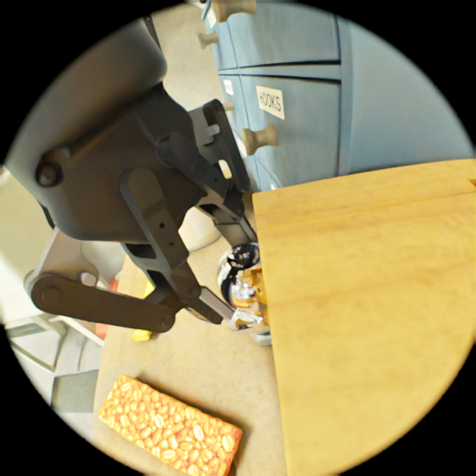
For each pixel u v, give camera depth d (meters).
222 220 0.148
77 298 0.068
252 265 0.126
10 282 0.594
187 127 0.105
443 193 0.057
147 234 0.087
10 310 0.672
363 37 0.058
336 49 0.067
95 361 1.115
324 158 0.106
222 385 0.177
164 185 0.096
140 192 0.078
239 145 0.384
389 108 0.075
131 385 0.175
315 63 0.092
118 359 0.211
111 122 0.074
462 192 0.056
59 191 0.064
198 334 0.216
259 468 0.128
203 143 0.129
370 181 0.069
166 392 0.180
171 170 0.099
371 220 0.056
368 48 0.060
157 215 0.087
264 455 0.134
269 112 0.164
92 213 0.072
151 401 0.162
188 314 0.236
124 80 0.054
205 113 0.121
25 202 0.691
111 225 0.078
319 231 0.057
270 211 0.068
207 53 0.620
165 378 0.189
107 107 0.055
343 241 0.053
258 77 0.161
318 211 0.063
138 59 0.056
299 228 0.059
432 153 0.093
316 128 0.103
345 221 0.057
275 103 0.144
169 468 0.134
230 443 0.133
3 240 0.561
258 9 0.108
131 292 0.278
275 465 0.128
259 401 0.162
